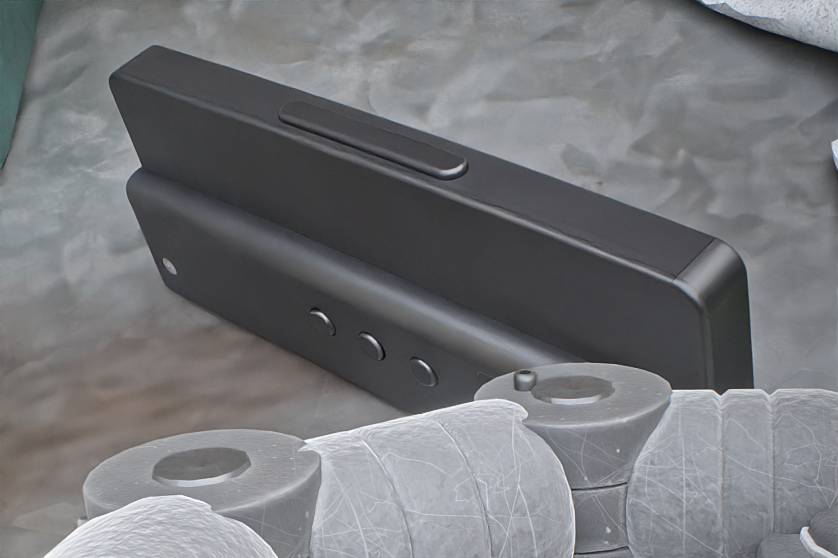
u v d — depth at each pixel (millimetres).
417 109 372
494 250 247
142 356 335
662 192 322
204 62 300
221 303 330
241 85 290
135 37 442
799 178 312
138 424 320
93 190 389
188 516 130
